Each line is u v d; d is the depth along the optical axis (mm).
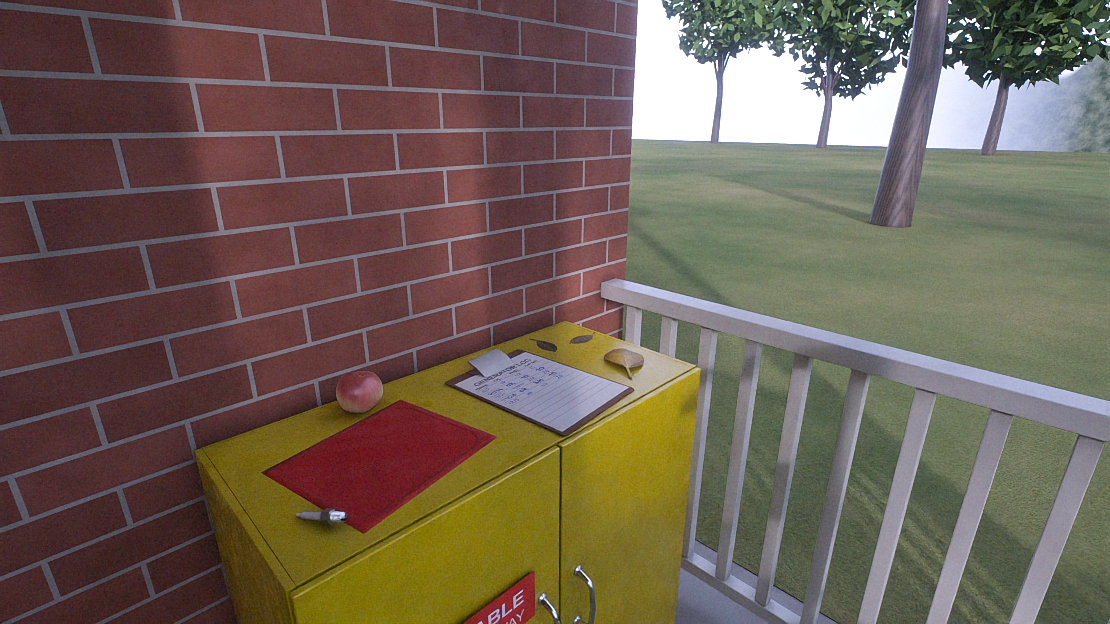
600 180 1488
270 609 733
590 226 1504
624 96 1474
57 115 714
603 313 1641
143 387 855
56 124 716
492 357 1200
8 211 704
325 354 1053
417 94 1057
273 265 947
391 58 1005
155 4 756
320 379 1058
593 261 1550
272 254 942
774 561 1427
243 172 881
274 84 881
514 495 859
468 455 886
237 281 913
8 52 671
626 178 1564
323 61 925
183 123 810
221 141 849
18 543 793
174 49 782
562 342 1337
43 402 774
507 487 842
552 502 934
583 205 1464
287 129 911
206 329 898
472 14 1098
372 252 1071
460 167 1165
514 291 1363
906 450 1126
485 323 1321
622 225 1603
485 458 880
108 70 738
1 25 661
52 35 693
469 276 1252
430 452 894
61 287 758
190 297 871
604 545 1093
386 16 980
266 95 877
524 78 1227
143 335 839
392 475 836
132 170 782
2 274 714
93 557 863
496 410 1025
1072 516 958
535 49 1229
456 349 1277
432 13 1039
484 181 1218
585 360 1237
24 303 735
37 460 785
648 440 1116
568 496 964
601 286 1597
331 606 666
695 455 1521
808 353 1205
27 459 777
